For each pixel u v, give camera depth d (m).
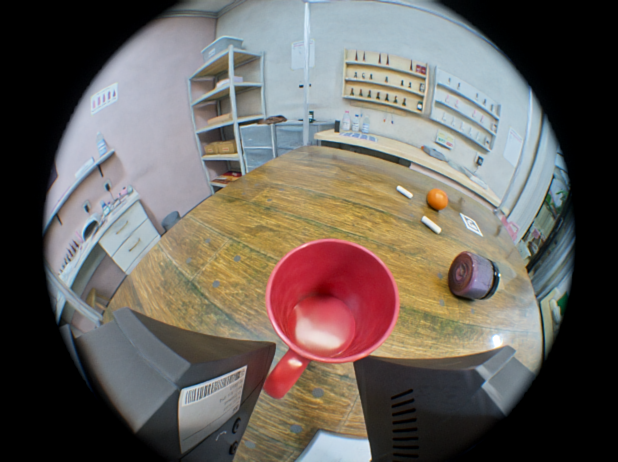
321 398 0.095
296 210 0.299
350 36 0.421
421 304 0.161
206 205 0.319
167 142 0.924
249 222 0.273
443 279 0.184
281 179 0.400
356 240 0.245
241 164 1.204
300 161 0.510
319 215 0.289
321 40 0.510
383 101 0.711
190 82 0.703
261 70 0.807
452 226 0.282
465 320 0.128
